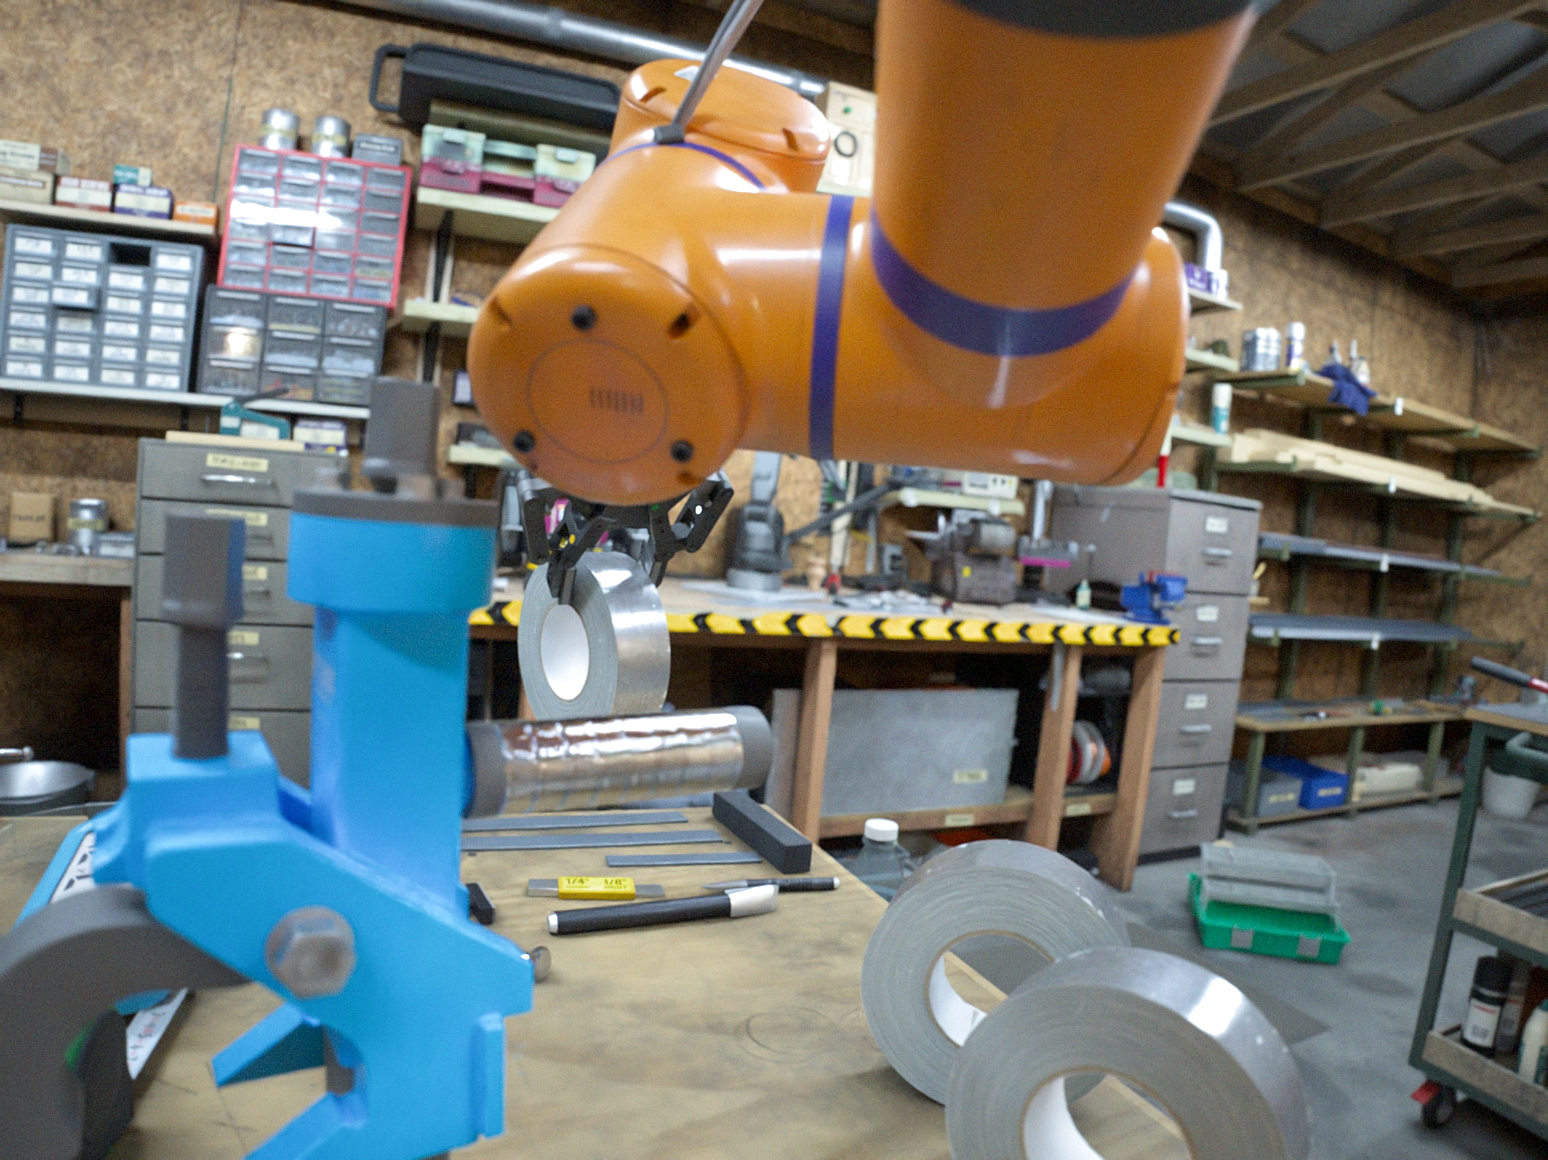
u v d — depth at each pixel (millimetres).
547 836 773
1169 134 199
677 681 2948
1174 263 304
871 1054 496
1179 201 3543
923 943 449
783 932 645
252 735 279
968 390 305
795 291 306
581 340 296
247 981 255
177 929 220
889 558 3211
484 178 2295
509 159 2366
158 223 2065
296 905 240
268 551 1961
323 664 277
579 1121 411
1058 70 178
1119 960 345
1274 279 3990
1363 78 3240
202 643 247
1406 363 4486
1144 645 2867
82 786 2080
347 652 259
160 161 2204
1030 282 246
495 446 2594
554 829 800
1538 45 3096
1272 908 2578
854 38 3017
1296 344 3490
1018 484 3479
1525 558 4499
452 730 282
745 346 306
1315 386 3613
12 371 1989
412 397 275
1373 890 2983
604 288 284
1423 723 4865
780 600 2430
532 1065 451
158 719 1889
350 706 261
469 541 273
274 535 1964
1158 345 299
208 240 2188
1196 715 3144
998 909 438
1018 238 230
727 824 850
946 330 279
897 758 2566
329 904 245
